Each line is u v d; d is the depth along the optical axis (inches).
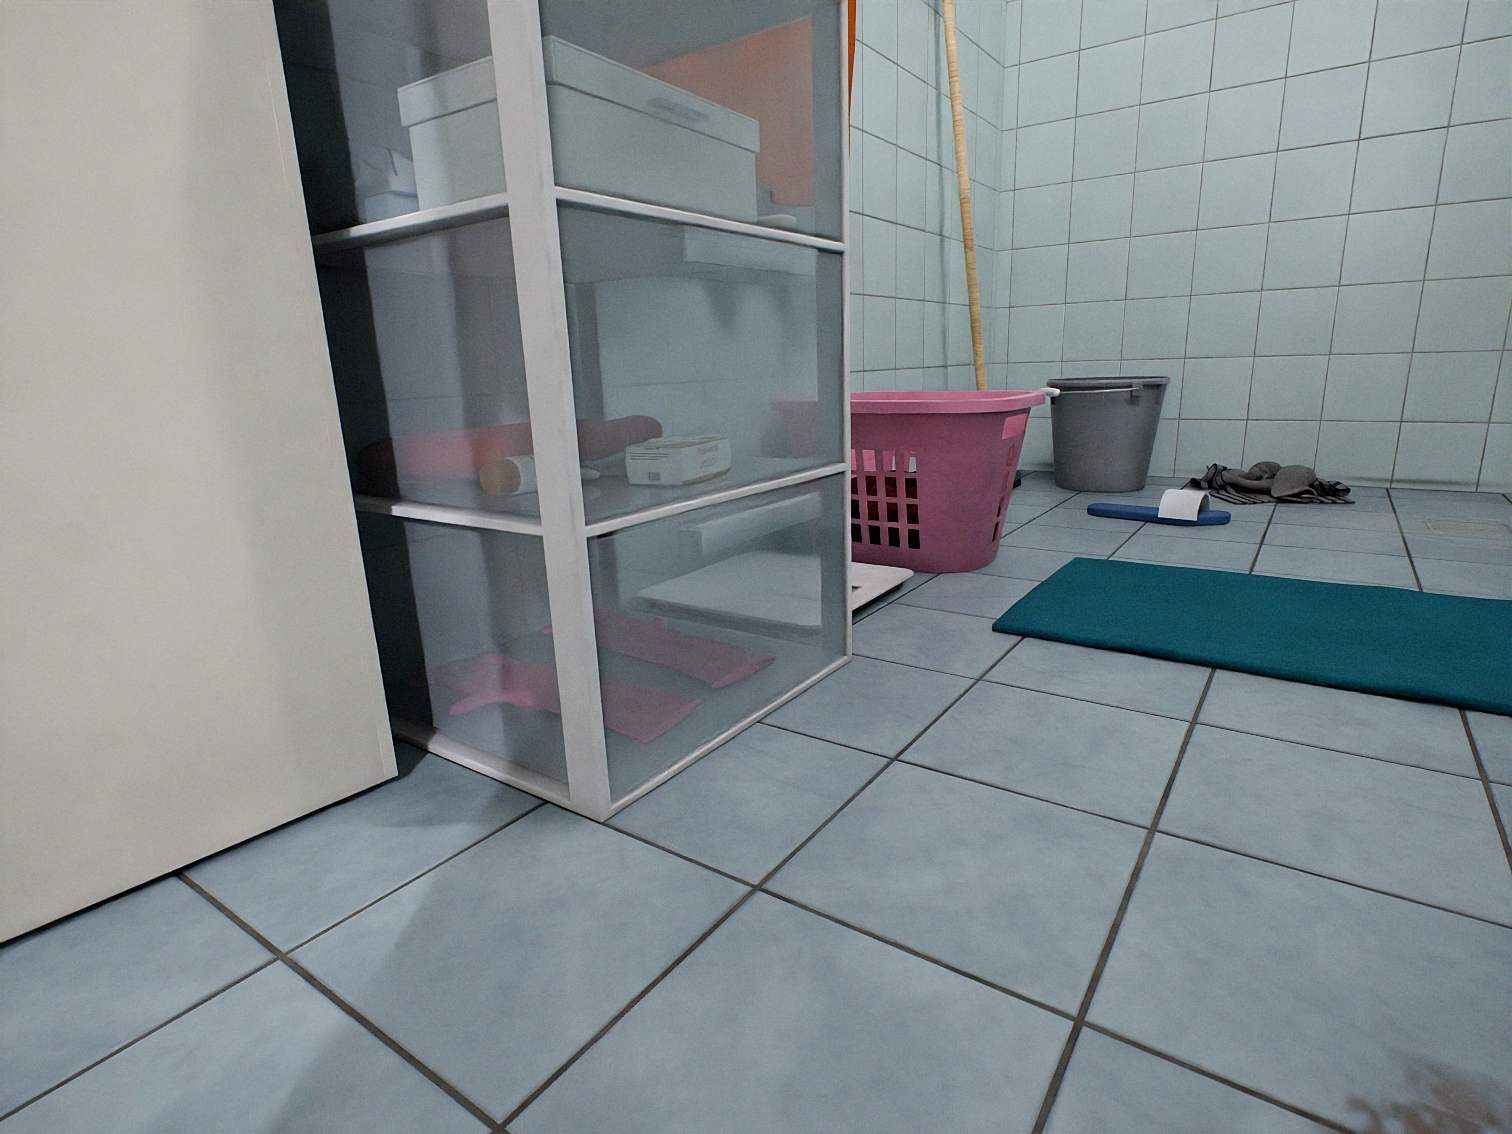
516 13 18.47
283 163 21.26
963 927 18.83
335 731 24.33
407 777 26.68
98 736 19.77
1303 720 28.57
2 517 17.88
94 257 18.52
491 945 18.74
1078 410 74.19
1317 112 70.03
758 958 18.06
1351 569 47.36
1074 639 36.59
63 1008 17.24
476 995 17.25
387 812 24.59
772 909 19.66
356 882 21.25
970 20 75.15
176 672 20.89
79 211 18.21
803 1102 14.51
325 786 24.31
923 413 45.05
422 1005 17.02
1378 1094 14.27
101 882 20.20
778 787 25.28
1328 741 27.00
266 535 22.13
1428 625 36.79
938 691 32.12
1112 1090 14.53
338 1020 16.70
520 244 20.08
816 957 18.03
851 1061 15.32
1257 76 71.82
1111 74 78.16
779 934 18.79
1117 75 77.90
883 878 20.70
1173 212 77.81
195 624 21.08
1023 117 83.48
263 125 20.80
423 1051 15.87
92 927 19.79
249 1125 14.40
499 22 18.83
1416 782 24.32
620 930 19.10
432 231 23.43
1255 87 72.08
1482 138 64.57
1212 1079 14.75
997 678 33.19
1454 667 32.13
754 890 20.48
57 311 18.14
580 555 21.63
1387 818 22.53
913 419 46.22
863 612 42.39
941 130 72.74
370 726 25.17
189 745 21.34
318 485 23.03
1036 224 85.09
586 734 23.01
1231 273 76.25
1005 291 88.44
